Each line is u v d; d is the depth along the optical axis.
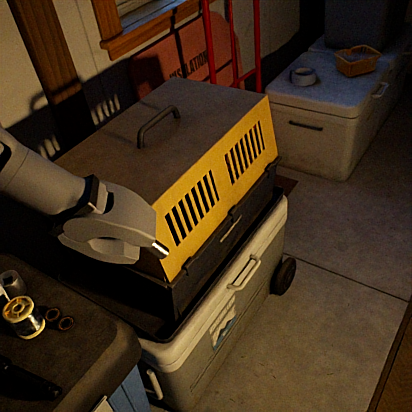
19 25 1.119
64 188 0.519
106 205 0.557
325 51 2.168
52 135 1.336
